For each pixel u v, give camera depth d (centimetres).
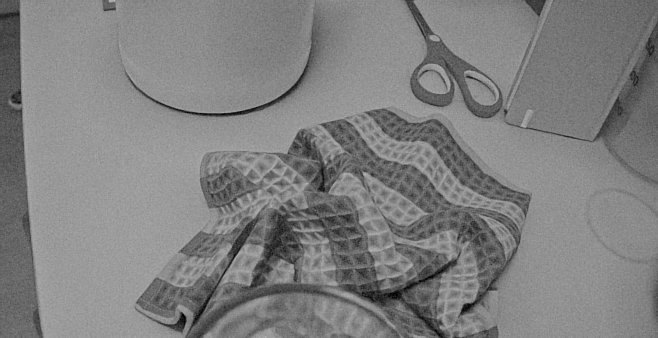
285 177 38.1
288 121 46.6
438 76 52.6
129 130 44.0
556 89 46.3
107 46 50.1
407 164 42.1
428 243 36.9
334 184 35.3
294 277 36.0
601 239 42.6
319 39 54.0
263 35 41.5
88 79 47.1
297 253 35.6
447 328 33.8
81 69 47.8
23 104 44.7
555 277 39.8
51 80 46.6
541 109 47.9
